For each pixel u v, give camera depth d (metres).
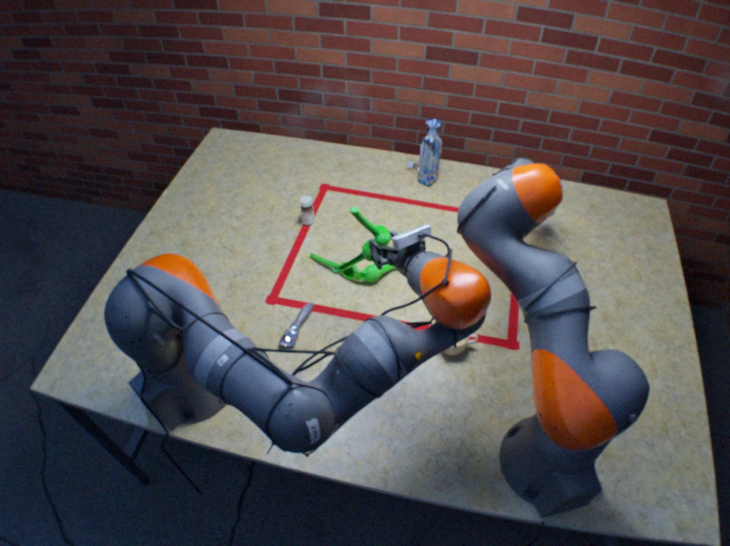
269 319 1.522
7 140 2.848
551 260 0.962
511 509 1.164
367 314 1.536
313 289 1.597
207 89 2.295
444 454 1.257
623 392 0.886
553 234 1.760
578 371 0.898
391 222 1.791
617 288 1.604
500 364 1.426
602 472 1.216
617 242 1.738
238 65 2.166
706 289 2.513
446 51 1.922
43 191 3.149
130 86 2.367
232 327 1.045
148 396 1.190
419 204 1.852
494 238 0.994
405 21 1.867
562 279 0.941
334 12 1.899
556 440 0.920
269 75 2.174
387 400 1.355
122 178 2.885
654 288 1.604
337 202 1.857
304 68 2.114
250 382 0.924
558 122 2.036
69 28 2.170
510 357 1.440
